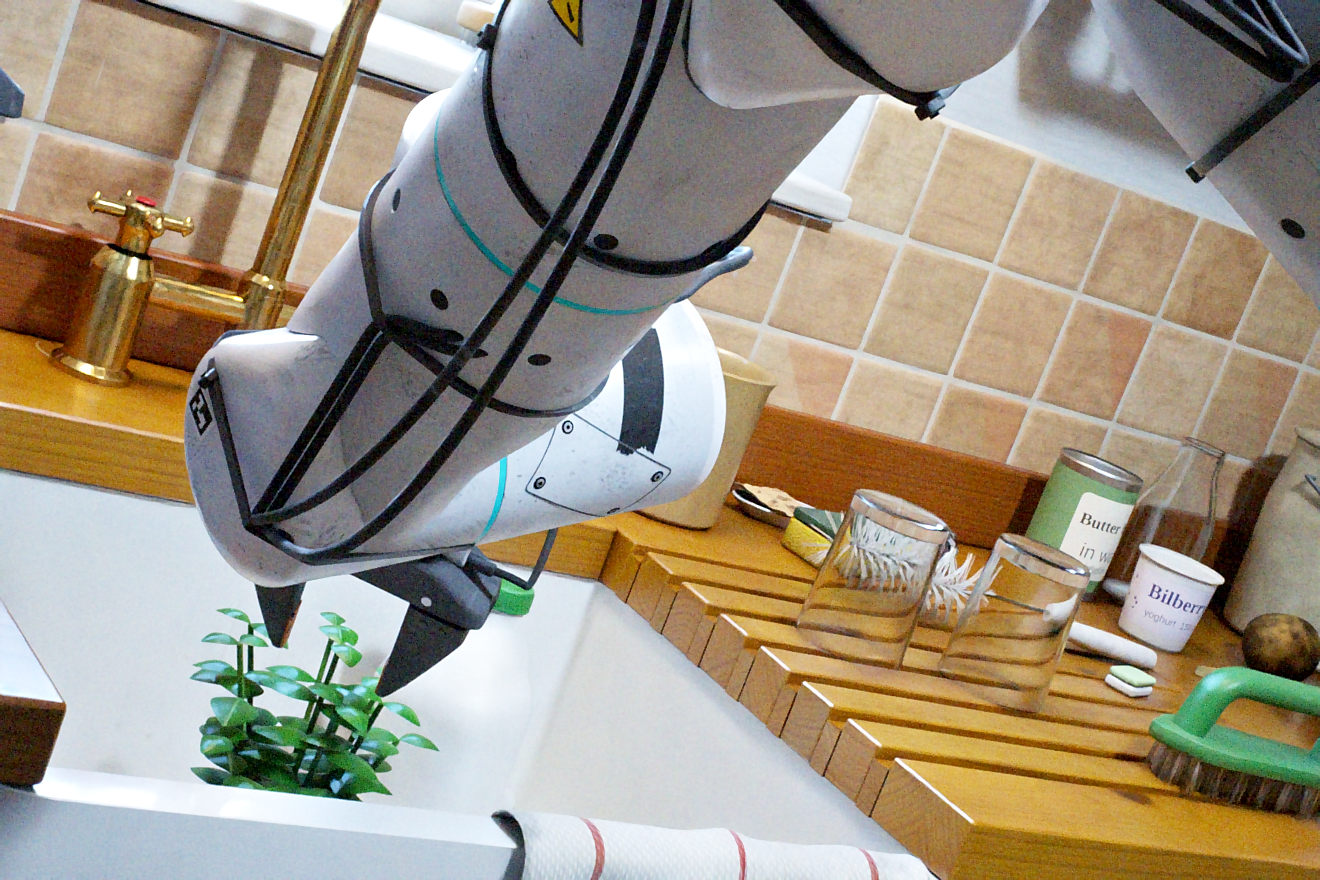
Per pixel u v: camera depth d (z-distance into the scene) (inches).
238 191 61.55
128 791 39.66
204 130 60.48
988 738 57.29
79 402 55.26
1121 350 79.63
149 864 39.79
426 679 55.65
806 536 67.33
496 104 28.35
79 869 39.15
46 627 55.71
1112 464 78.02
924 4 23.52
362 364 31.31
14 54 57.34
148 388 58.78
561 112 27.42
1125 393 80.54
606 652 62.64
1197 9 25.57
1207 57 25.59
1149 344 80.23
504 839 43.72
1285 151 25.83
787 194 69.39
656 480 37.97
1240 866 54.97
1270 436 84.91
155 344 61.15
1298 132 25.61
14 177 58.45
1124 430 81.16
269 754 49.61
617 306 29.84
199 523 56.79
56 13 57.49
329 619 52.62
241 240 62.11
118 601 56.43
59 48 57.89
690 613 59.53
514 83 27.96
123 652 56.97
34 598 55.29
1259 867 55.35
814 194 69.88
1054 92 74.34
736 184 27.76
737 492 70.68
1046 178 75.20
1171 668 71.76
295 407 33.19
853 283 72.85
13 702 37.59
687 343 37.87
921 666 60.86
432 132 30.13
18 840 38.43
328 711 49.36
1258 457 84.99
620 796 60.80
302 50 60.34
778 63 24.83
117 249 58.13
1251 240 80.82
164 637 57.40
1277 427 85.00
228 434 34.30
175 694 58.11
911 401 75.80
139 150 59.86
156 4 59.72
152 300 57.96
